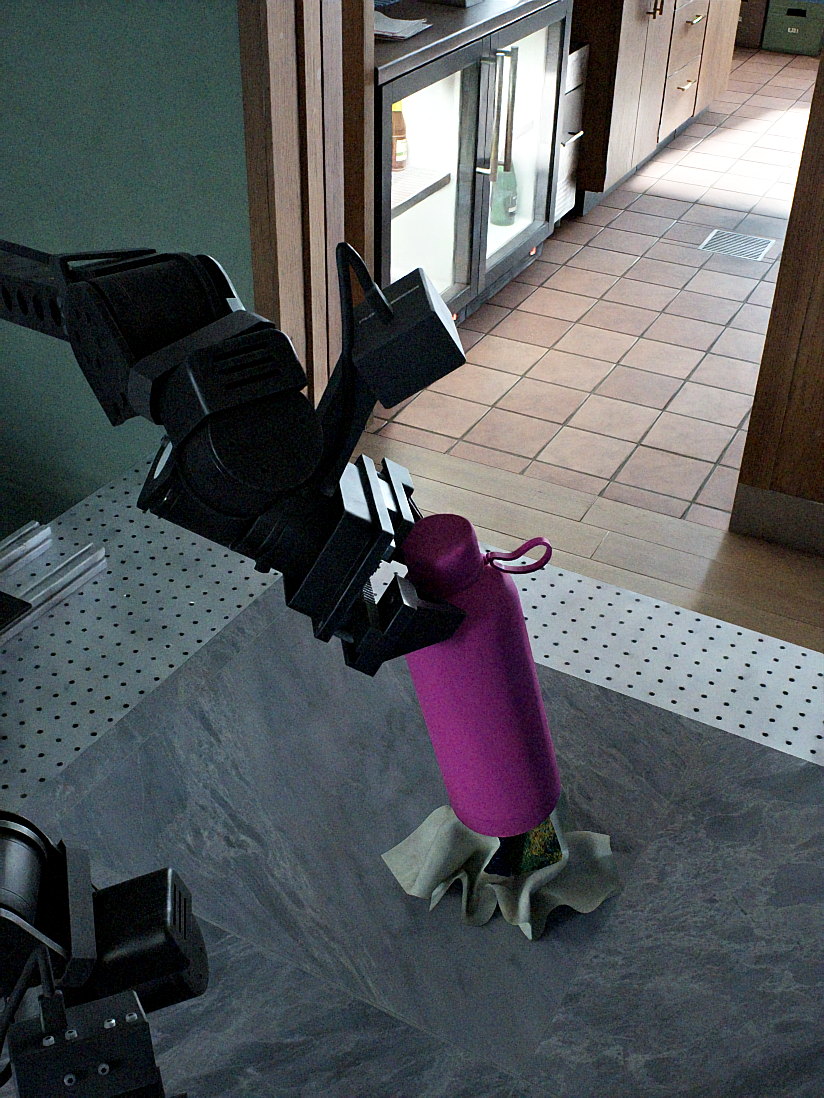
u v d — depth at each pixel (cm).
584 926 110.6
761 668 140.3
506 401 342.3
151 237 191.5
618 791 124.2
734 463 317.3
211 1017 102.5
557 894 111.3
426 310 59.0
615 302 398.7
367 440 323.4
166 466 63.3
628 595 151.1
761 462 279.1
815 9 654.8
